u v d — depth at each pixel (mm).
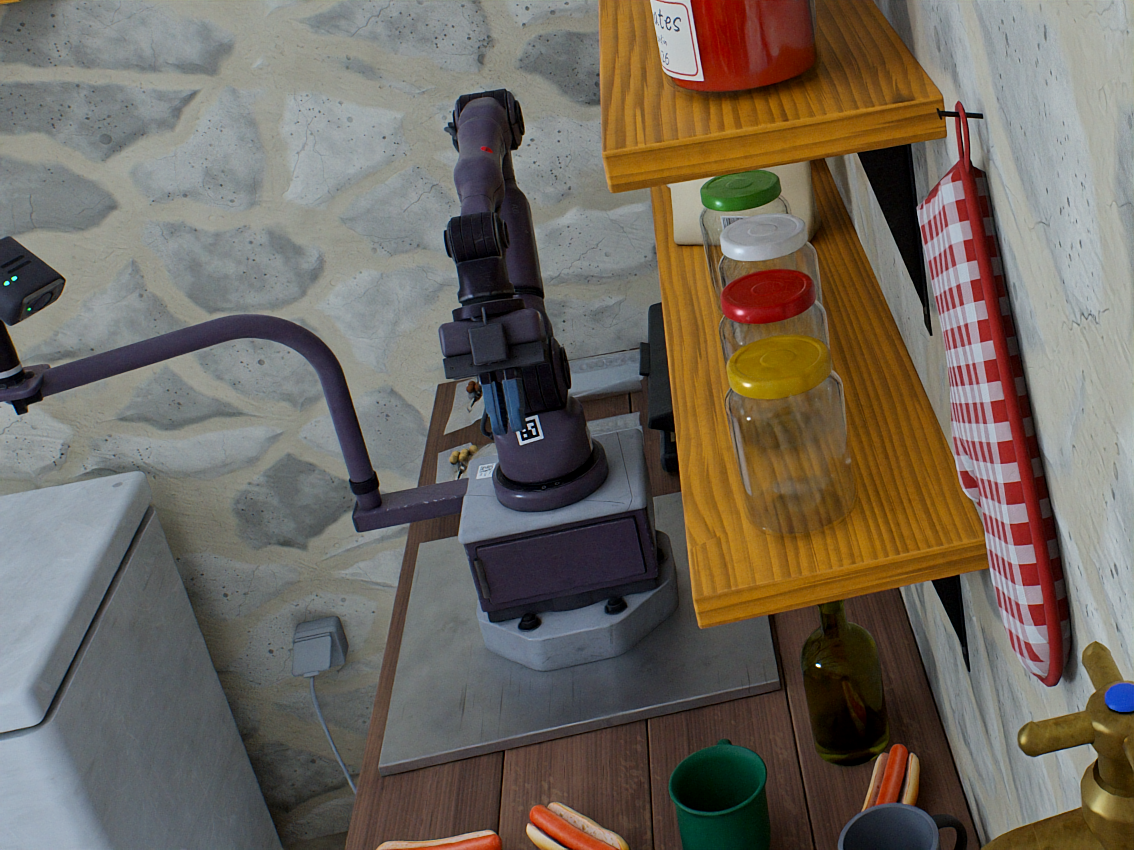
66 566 2070
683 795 1417
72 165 2205
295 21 2190
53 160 2197
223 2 2159
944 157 953
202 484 2442
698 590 1030
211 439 2415
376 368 2424
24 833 1905
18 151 2183
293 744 2670
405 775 1604
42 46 2133
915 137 924
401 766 1603
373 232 2336
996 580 891
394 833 1528
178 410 2385
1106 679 494
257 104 2225
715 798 1452
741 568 1048
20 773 1870
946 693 1506
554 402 1669
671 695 1653
